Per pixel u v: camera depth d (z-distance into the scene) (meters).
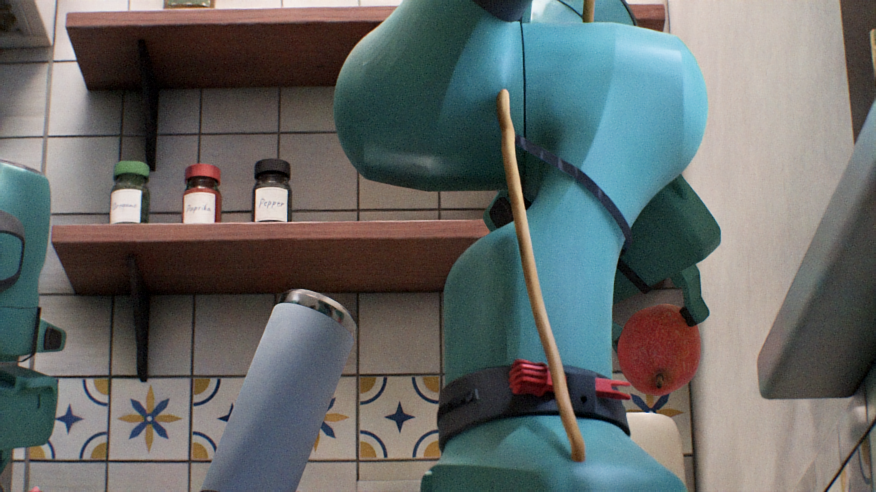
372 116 1.306
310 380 1.761
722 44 2.069
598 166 1.286
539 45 1.315
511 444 1.187
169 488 2.299
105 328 2.366
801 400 1.644
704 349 2.234
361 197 2.428
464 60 1.285
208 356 2.356
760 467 1.853
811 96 1.587
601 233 1.285
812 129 1.586
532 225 1.268
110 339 2.362
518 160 1.314
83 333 2.363
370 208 2.423
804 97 1.617
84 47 2.360
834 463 1.471
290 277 2.333
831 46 1.503
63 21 2.507
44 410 2.011
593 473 1.143
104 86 2.459
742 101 1.942
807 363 1.340
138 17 2.319
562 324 1.248
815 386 1.389
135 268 2.259
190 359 2.354
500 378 1.229
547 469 1.143
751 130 1.890
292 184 2.433
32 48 2.493
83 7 2.514
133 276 2.264
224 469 1.726
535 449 1.169
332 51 2.387
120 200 2.289
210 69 2.423
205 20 2.318
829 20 1.508
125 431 2.322
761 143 1.834
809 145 1.599
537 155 1.289
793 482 1.681
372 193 2.430
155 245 2.232
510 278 1.256
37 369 2.347
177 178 2.433
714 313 2.153
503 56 1.300
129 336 2.363
